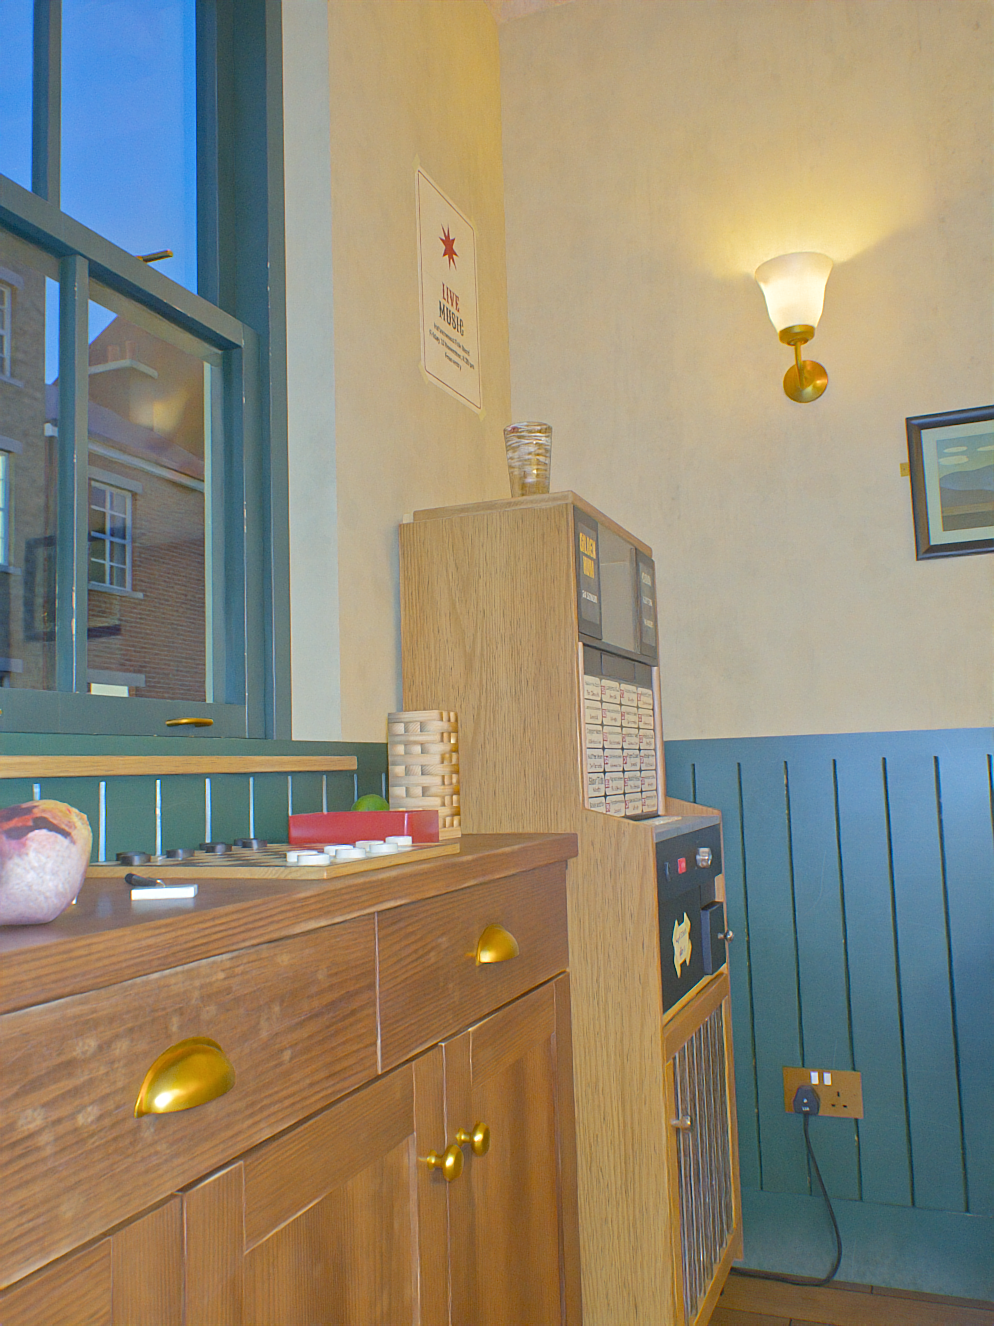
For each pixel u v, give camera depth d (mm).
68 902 724
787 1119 2165
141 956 718
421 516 1886
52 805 737
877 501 2193
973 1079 2048
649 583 2235
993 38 2179
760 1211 2164
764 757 2229
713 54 2394
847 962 2149
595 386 2435
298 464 1762
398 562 1919
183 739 1329
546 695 1756
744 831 2240
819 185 2285
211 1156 803
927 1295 2033
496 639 1796
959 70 2199
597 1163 1667
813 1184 2138
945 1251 2037
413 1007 1117
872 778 2155
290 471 1767
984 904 2064
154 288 1505
